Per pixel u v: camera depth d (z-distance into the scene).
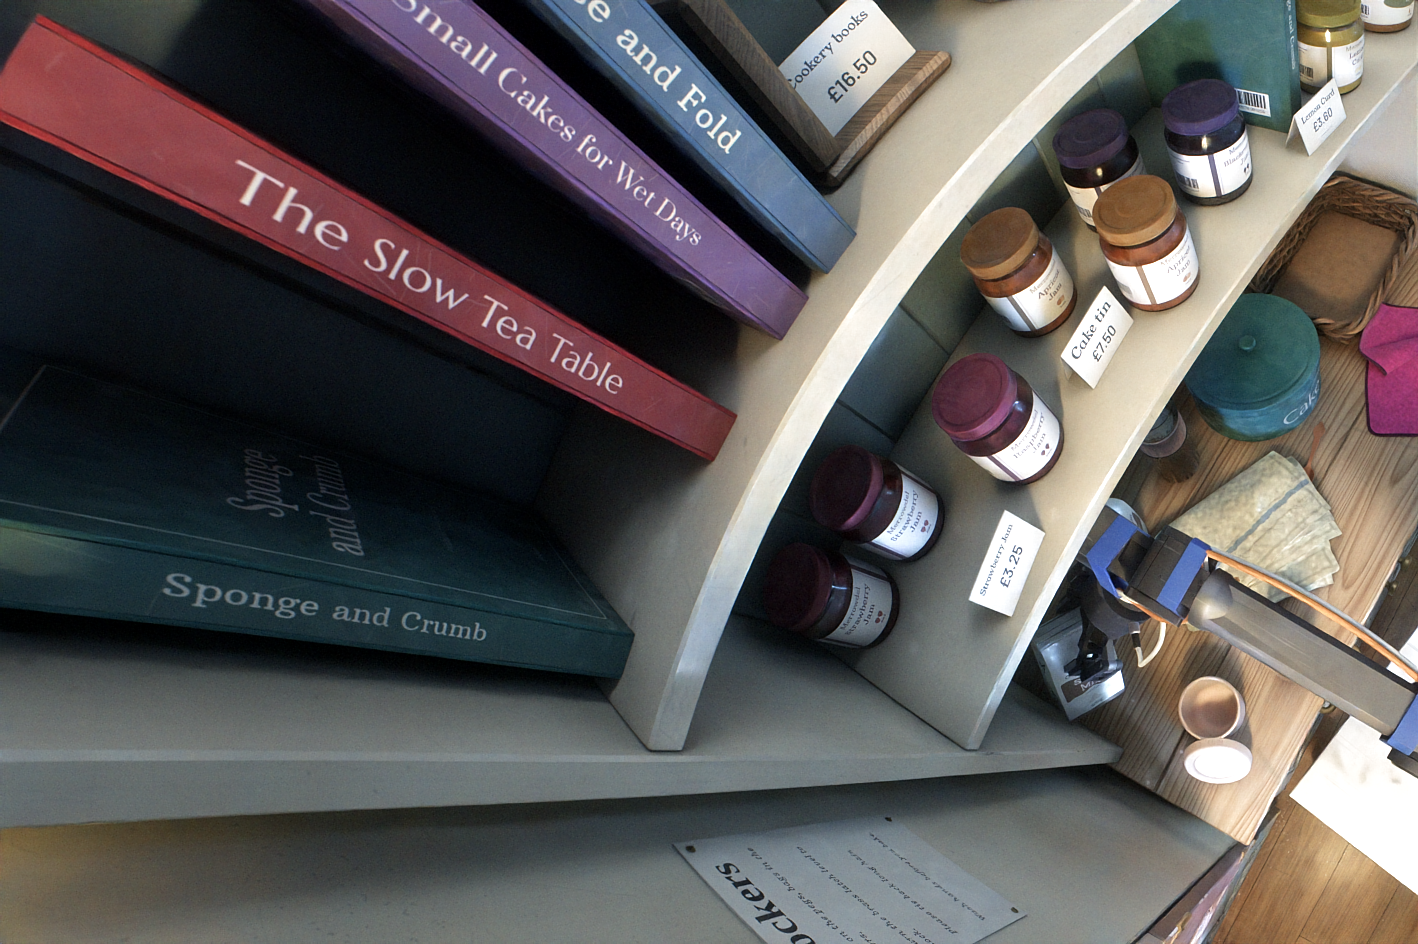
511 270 0.139
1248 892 1.785
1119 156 0.454
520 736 0.137
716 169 0.137
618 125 0.111
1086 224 0.537
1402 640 1.836
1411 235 0.903
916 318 0.466
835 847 0.363
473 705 0.123
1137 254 0.450
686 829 0.267
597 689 0.202
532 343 0.104
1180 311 0.528
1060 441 0.513
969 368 0.417
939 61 0.218
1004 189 0.462
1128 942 0.509
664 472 0.210
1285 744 0.918
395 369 0.101
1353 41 0.484
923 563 0.512
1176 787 0.914
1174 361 0.524
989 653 0.505
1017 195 0.481
